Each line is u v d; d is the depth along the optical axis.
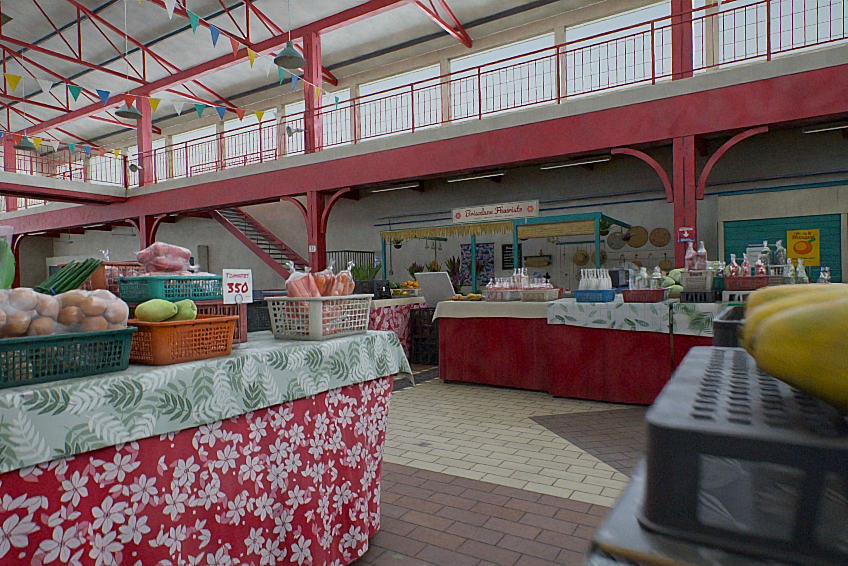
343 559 2.022
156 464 1.415
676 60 8.451
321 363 1.952
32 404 1.176
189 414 1.492
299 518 1.833
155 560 1.393
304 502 1.856
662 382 4.393
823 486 0.407
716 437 0.444
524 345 5.194
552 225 10.050
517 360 5.232
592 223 9.655
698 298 4.292
